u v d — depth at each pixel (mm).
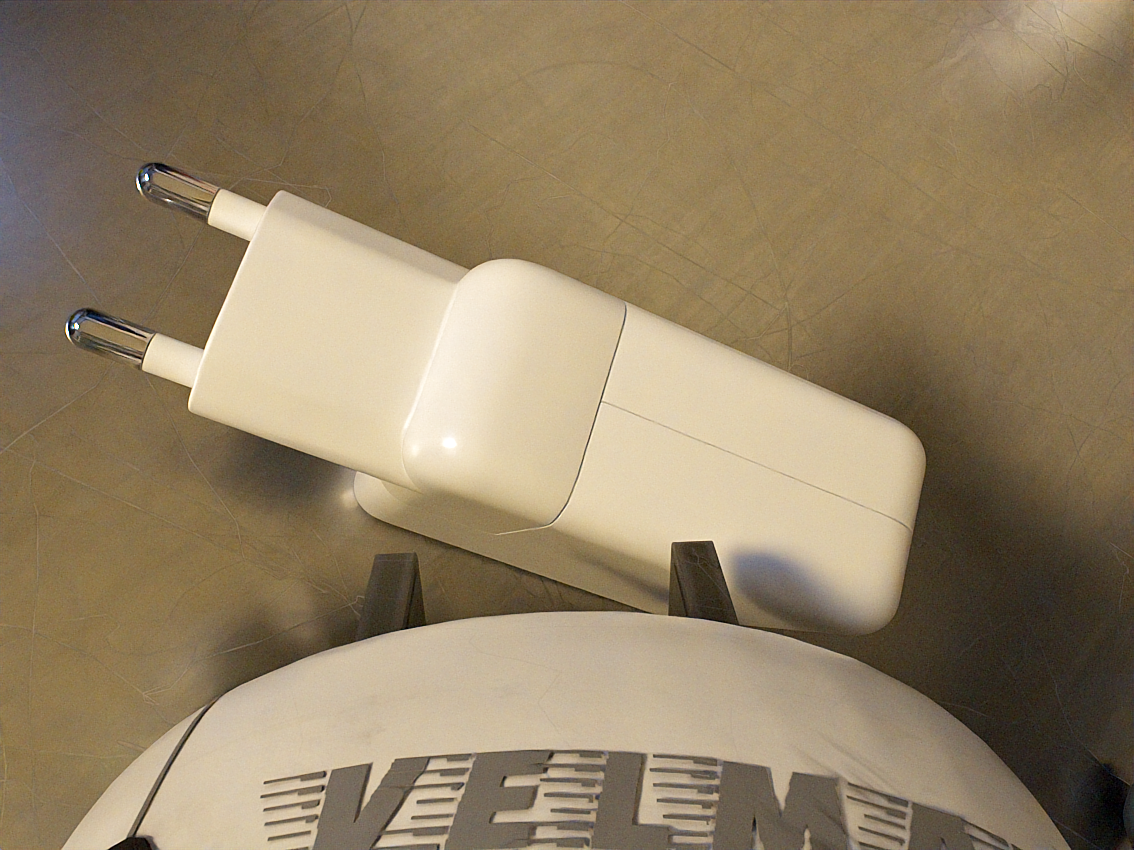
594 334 103
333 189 166
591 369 102
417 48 176
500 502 101
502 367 99
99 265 150
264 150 163
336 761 51
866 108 210
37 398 144
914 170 211
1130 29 244
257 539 151
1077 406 216
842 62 210
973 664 194
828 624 113
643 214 186
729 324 188
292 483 155
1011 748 193
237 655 148
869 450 113
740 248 192
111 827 55
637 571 118
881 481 113
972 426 204
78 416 146
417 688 55
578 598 168
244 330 99
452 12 179
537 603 165
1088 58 237
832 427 112
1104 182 231
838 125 206
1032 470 208
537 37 185
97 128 154
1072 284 222
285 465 155
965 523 199
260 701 59
